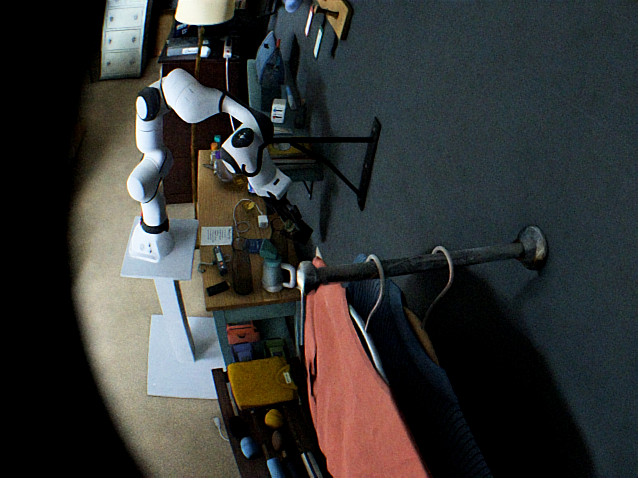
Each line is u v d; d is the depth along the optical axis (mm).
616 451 496
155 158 1046
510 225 605
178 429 1222
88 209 1620
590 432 524
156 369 1346
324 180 1234
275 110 1294
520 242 556
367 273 415
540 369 581
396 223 859
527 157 574
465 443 483
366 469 587
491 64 619
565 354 547
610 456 503
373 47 934
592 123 497
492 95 619
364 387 481
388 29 874
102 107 2271
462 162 678
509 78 592
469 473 480
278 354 1657
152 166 1029
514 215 598
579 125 511
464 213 681
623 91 465
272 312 1382
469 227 674
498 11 605
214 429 1353
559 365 555
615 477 499
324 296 573
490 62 620
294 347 1893
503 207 613
